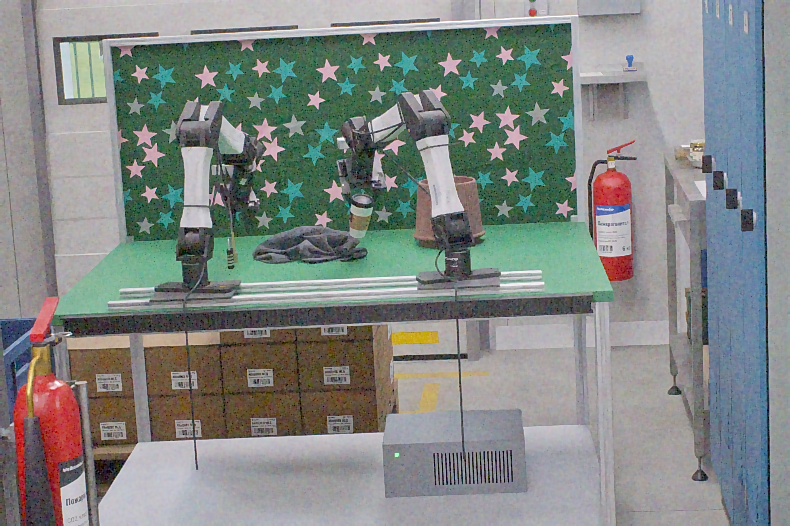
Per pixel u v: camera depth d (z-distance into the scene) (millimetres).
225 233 5064
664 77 6727
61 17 6759
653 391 6242
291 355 5334
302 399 5358
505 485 4506
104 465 5712
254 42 4955
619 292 6904
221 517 4443
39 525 2835
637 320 6920
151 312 4110
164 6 6718
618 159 6688
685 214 5237
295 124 4995
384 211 5034
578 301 4044
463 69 4946
